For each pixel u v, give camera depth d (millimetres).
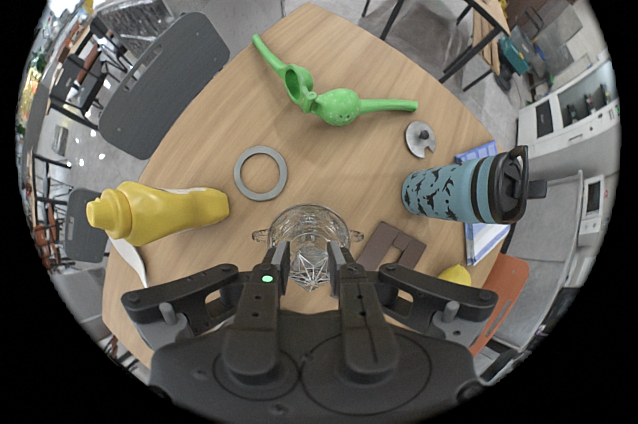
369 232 241
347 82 304
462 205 134
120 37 453
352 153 271
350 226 242
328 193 253
